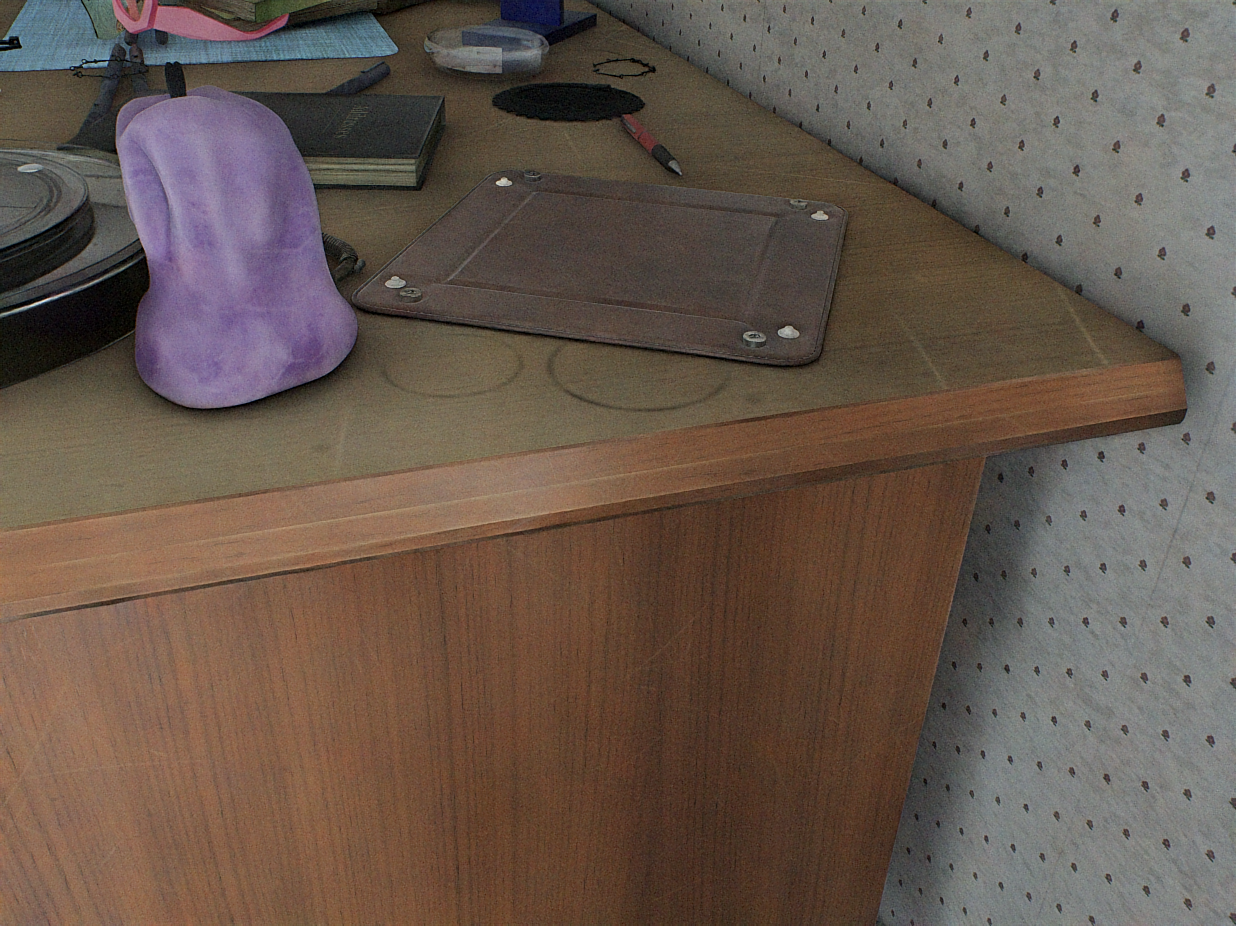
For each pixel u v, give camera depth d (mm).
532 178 697
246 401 443
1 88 868
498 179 700
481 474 423
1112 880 650
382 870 576
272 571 403
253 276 436
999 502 700
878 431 472
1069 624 653
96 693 465
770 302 545
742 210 661
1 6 1148
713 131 822
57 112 815
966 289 579
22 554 378
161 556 390
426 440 434
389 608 491
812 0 830
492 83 928
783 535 546
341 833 552
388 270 566
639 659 558
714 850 659
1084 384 503
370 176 685
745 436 455
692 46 1054
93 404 450
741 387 479
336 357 468
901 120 742
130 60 918
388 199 673
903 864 891
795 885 705
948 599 611
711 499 454
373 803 549
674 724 591
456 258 583
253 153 418
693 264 585
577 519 436
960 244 635
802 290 559
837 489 542
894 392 479
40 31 1041
